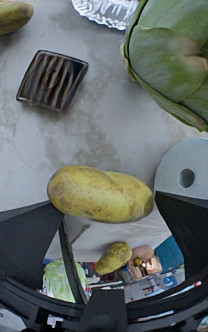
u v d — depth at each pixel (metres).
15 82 0.059
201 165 0.079
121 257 0.170
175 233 0.059
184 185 0.104
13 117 0.075
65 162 0.108
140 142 0.114
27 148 0.092
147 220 0.193
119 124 0.101
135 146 0.115
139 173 0.133
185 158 0.098
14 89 0.062
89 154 0.110
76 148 0.104
